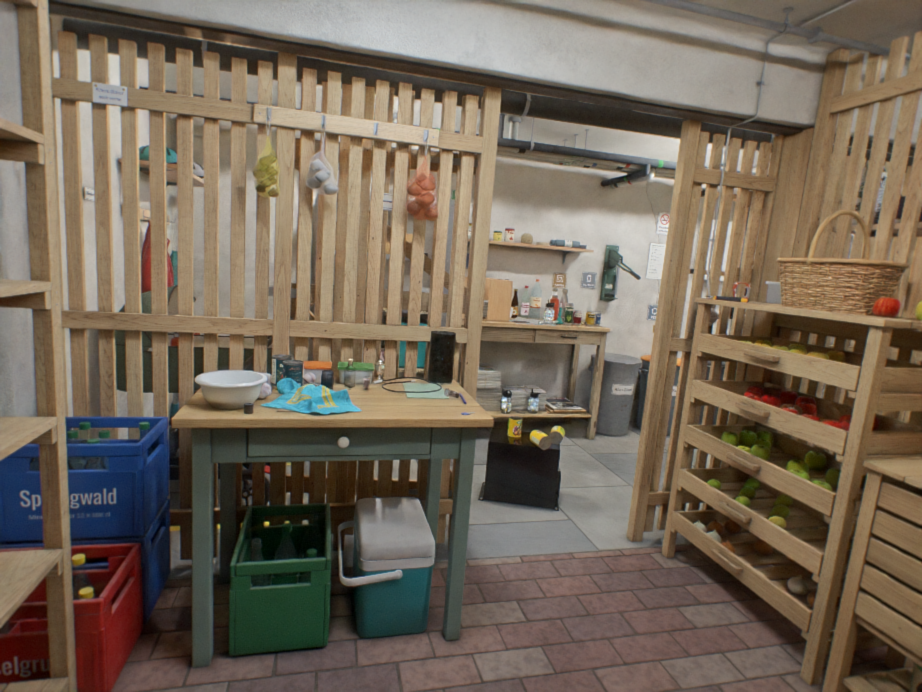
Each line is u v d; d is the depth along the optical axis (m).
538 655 1.773
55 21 1.991
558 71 1.957
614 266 4.353
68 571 1.351
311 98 1.927
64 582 1.333
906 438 1.702
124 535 1.690
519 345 4.366
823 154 2.212
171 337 2.741
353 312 2.095
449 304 2.249
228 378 1.662
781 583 2.007
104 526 1.671
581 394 4.581
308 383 1.871
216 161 1.888
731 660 1.821
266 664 1.646
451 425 1.634
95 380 2.464
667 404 2.523
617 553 2.465
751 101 2.162
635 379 4.226
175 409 3.175
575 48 1.953
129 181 1.834
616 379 4.164
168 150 2.775
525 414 3.967
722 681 1.722
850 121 2.134
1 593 1.137
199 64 2.204
